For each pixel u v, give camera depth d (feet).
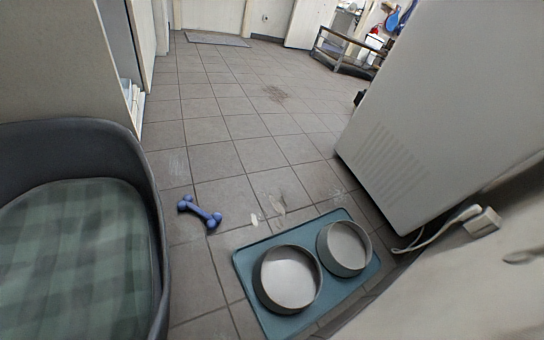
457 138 1.427
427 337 0.605
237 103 3.275
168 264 1.100
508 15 0.935
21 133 0.966
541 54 0.857
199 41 5.332
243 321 1.280
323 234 1.884
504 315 0.458
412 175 1.889
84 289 0.911
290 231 1.931
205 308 1.261
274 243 1.795
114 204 1.300
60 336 0.736
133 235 1.190
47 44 0.831
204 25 6.362
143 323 0.929
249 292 1.431
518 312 0.432
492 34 1.039
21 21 0.701
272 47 7.103
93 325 0.804
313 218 2.091
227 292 1.390
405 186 1.991
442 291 0.861
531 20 0.852
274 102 3.673
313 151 2.952
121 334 0.815
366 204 2.534
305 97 4.290
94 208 1.238
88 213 1.206
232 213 1.885
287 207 2.133
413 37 1.530
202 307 1.259
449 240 1.622
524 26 0.887
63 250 1.002
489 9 1.009
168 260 1.121
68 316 0.809
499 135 1.152
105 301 0.902
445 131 1.507
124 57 1.811
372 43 8.660
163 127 2.370
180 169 2.026
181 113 2.672
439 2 1.257
